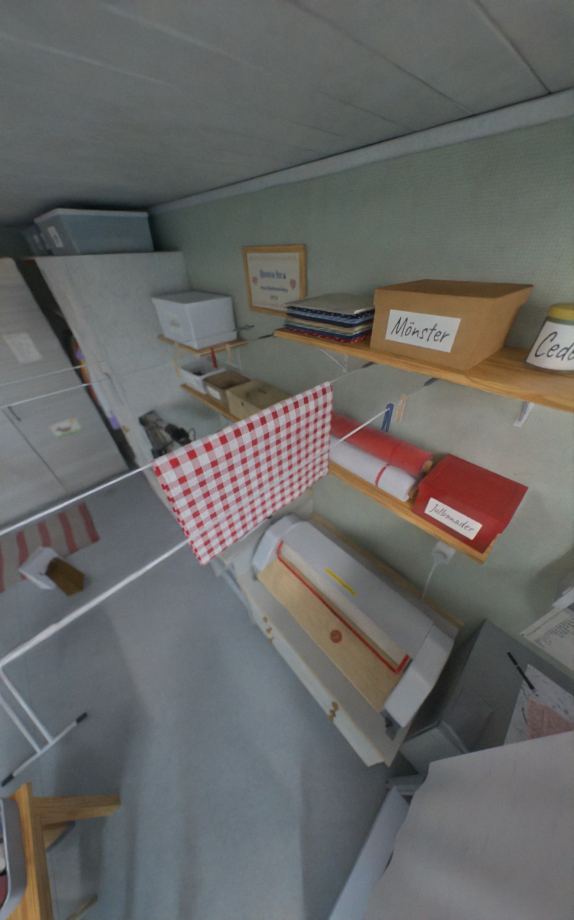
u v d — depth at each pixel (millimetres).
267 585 1257
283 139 614
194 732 1477
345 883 1005
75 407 2554
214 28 296
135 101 435
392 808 1122
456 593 1152
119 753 1423
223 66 359
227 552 1342
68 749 1440
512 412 710
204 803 1287
